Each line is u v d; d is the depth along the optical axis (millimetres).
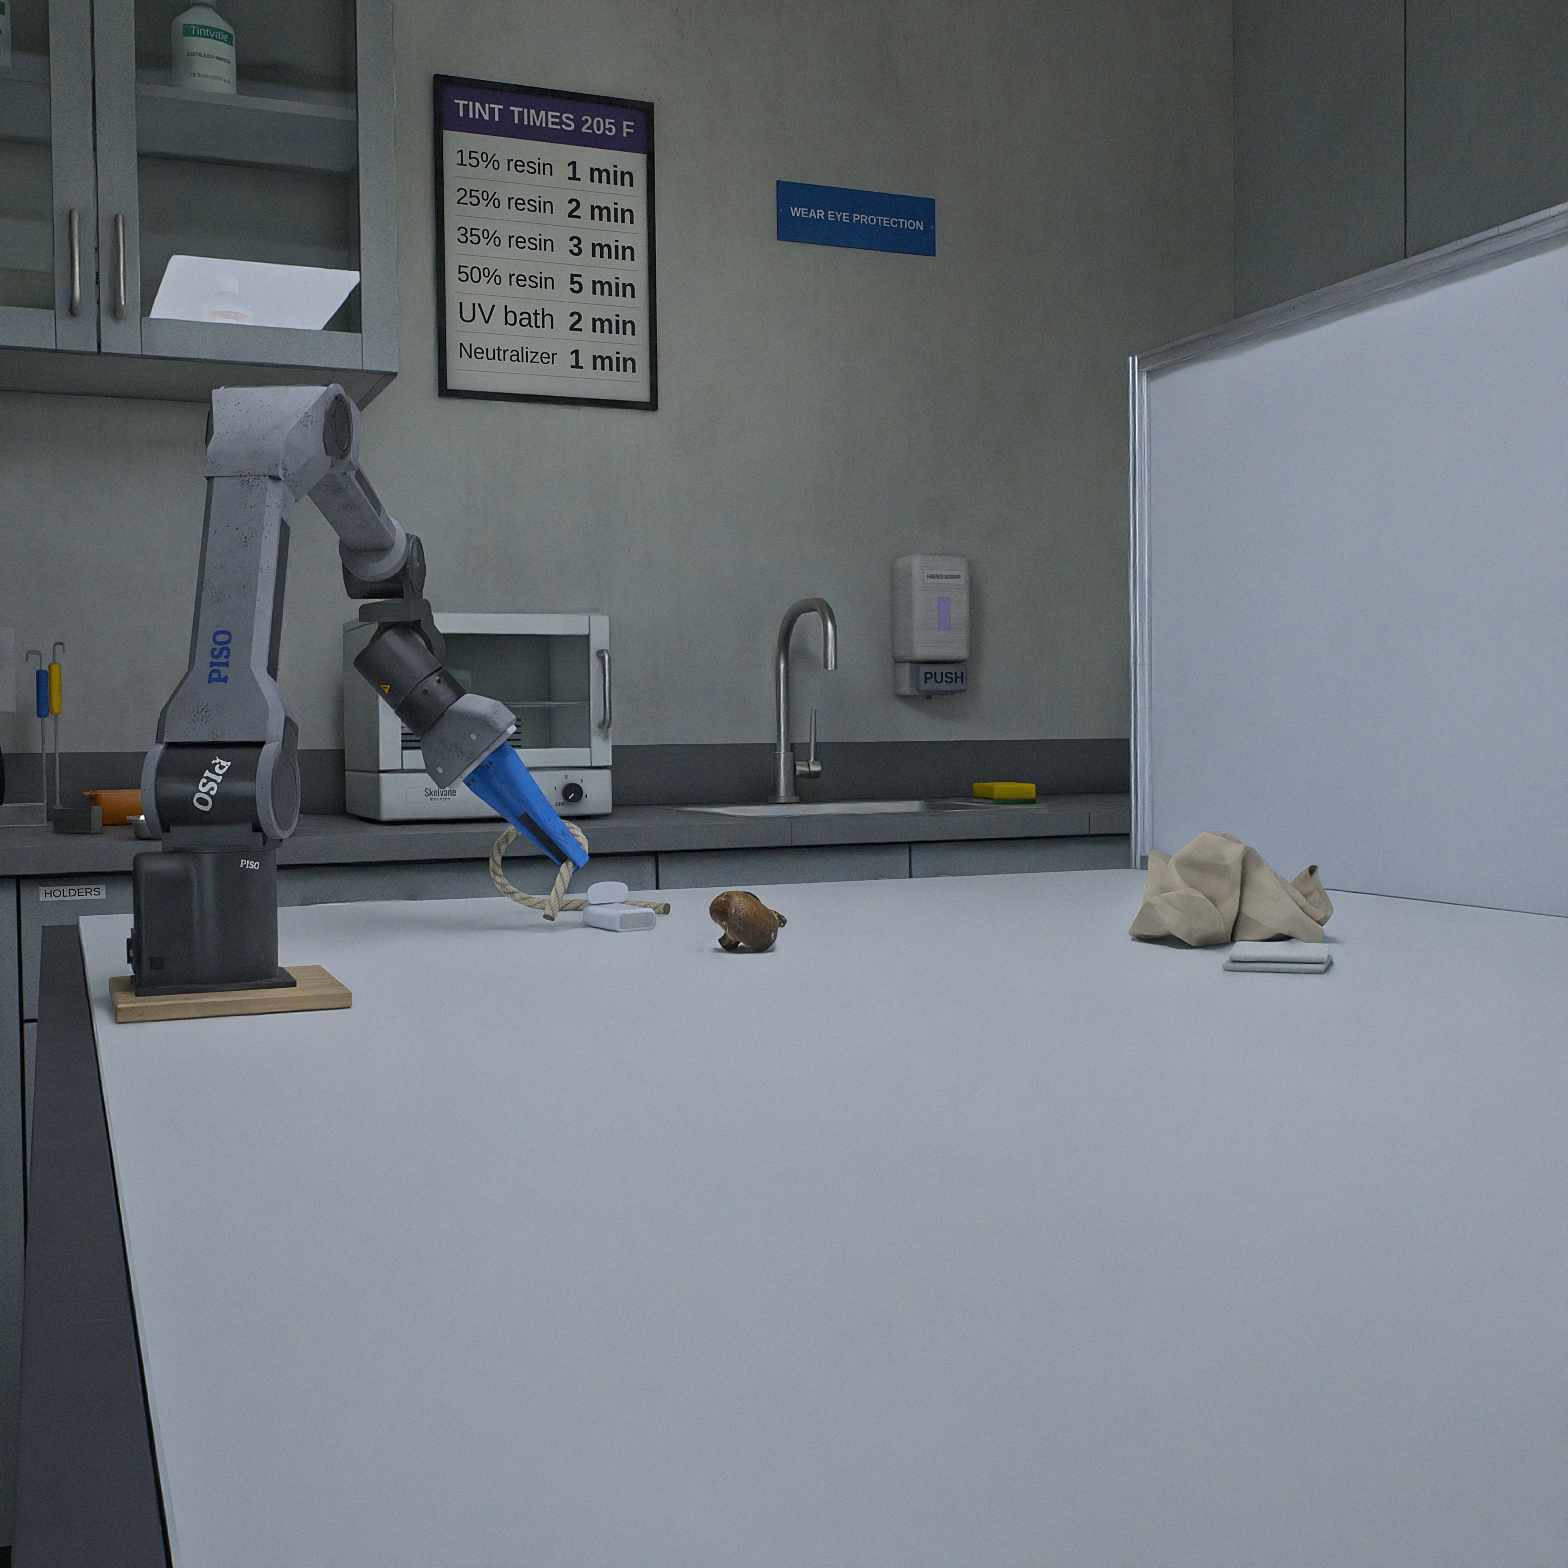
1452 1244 585
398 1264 576
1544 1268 559
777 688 3001
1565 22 2366
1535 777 1595
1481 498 1648
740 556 3053
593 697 2502
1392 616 1760
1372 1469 409
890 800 3081
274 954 1151
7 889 2043
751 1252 585
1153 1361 480
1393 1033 987
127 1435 445
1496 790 1638
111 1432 447
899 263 3158
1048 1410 447
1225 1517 385
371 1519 389
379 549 1488
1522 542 1603
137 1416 457
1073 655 3313
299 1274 566
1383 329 1764
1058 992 1154
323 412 1238
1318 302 1823
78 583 2649
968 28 3201
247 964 1130
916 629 3079
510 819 1566
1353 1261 568
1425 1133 745
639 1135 757
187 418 2703
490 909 1741
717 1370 477
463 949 1419
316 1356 491
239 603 1164
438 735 1546
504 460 2892
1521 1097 814
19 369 2452
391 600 1577
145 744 2690
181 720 1143
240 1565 368
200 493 2712
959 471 3213
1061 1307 526
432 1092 853
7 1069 2047
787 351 3079
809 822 2404
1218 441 2016
